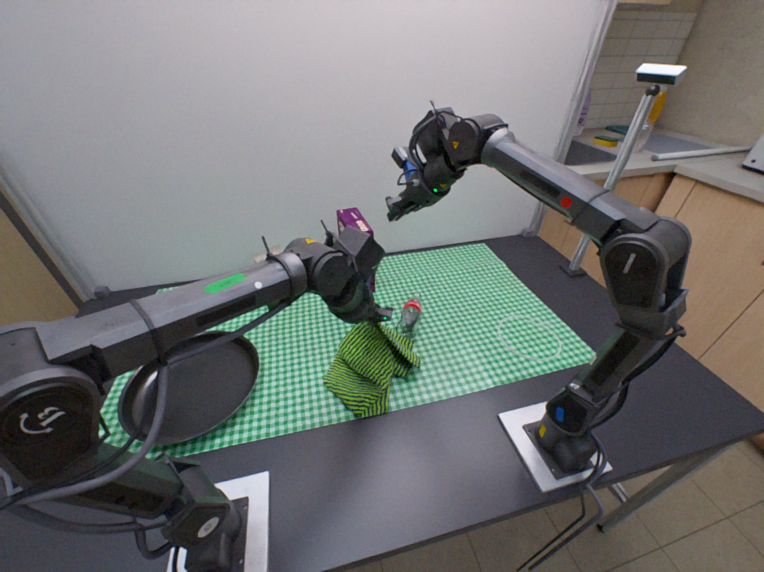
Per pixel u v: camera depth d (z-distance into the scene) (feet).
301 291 1.265
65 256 2.798
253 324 1.146
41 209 2.602
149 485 1.059
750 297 3.886
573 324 2.771
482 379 2.335
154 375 2.369
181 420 2.099
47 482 0.736
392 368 2.285
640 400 2.184
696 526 3.530
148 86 2.318
